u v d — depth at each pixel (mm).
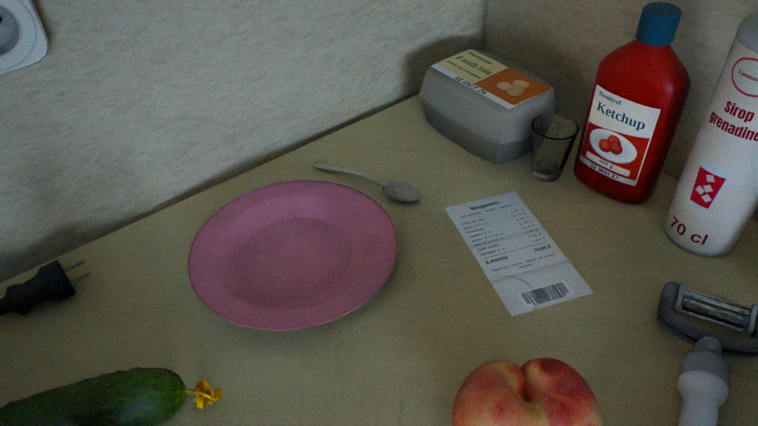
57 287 525
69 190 576
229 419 452
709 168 502
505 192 633
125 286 555
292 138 714
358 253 563
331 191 618
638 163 575
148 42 548
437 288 539
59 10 489
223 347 501
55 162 553
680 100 530
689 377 432
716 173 499
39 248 589
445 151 691
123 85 555
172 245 593
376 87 755
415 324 511
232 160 677
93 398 417
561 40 731
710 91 610
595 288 532
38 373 489
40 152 540
